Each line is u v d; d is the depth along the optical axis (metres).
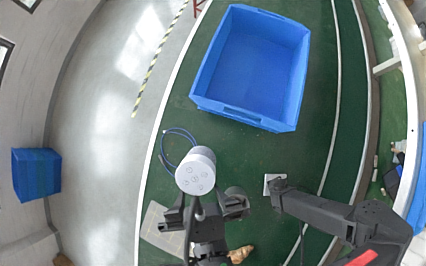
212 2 0.532
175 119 0.514
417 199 0.148
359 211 0.151
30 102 0.817
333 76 0.521
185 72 0.519
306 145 0.511
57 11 0.644
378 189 0.504
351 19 0.537
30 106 0.831
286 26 0.398
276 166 0.509
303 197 0.299
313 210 0.242
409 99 0.199
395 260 0.057
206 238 0.156
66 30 0.967
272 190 0.388
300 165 0.509
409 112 0.201
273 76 0.507
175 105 0.515
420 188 0.148
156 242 0.495
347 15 0.538
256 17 0.405
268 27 0.435
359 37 0.532
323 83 0.520
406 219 0.161
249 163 0.509
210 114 0.514
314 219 0.240
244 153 0.510
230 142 0.511
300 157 0.510
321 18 0.533
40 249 0.668
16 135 0.651
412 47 0.183
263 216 0.503
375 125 0.503
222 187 0.506
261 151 0.510
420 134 0.173
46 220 1.089
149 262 0.493
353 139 0.512
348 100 0.518
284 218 0.502
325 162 0.509
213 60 0.447
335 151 0.511
